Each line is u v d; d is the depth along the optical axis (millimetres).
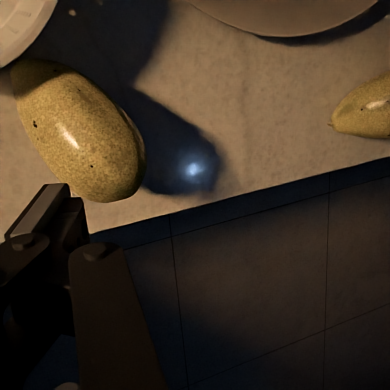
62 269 106
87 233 143
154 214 331
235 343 1676
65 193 146
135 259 1392
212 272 1530
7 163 278
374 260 1853
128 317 81
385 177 1731
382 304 1965
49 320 106
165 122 312
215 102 323
